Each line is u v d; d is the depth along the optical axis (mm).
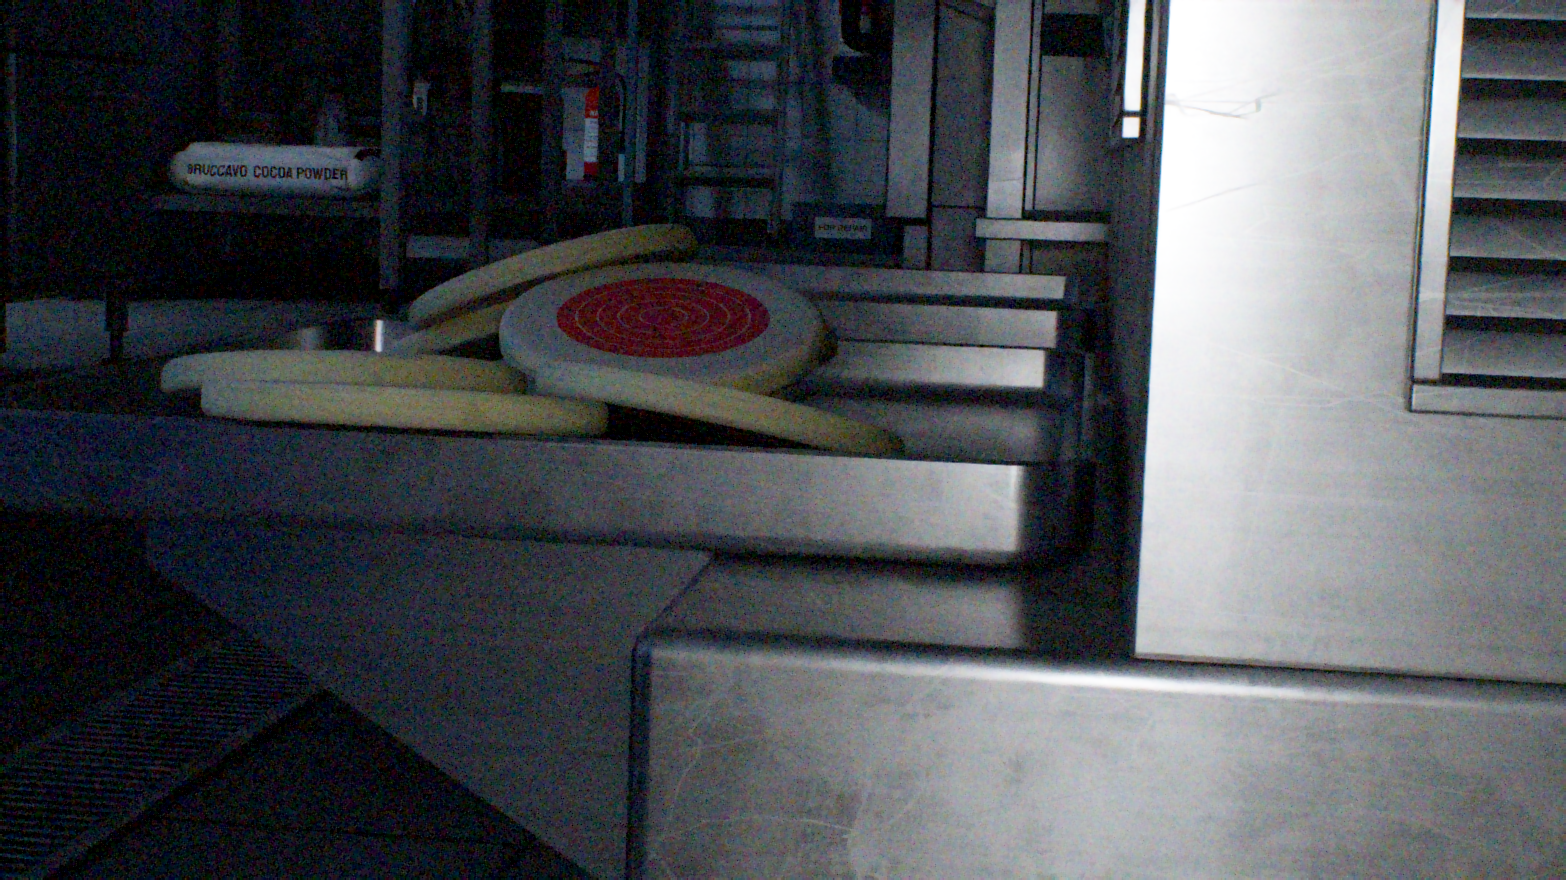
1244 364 456
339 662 609
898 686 472
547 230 6104
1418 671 459
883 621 496
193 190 4934
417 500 564
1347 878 465
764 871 480
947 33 2601
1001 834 473
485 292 761
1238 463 459
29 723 1412
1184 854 468
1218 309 456
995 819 473
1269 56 449
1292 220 452
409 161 5218
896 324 1116
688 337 718
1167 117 453
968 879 475
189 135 5418
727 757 478
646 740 481
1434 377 446
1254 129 451
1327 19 447
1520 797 458
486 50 5362
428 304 775
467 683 605
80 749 1339
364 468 565
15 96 3052
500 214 8815
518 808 607
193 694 1478
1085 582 550
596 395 604
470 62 6506
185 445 570
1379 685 461
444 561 602
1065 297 1437
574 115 8740
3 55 3048
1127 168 804
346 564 606
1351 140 449
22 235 3091
